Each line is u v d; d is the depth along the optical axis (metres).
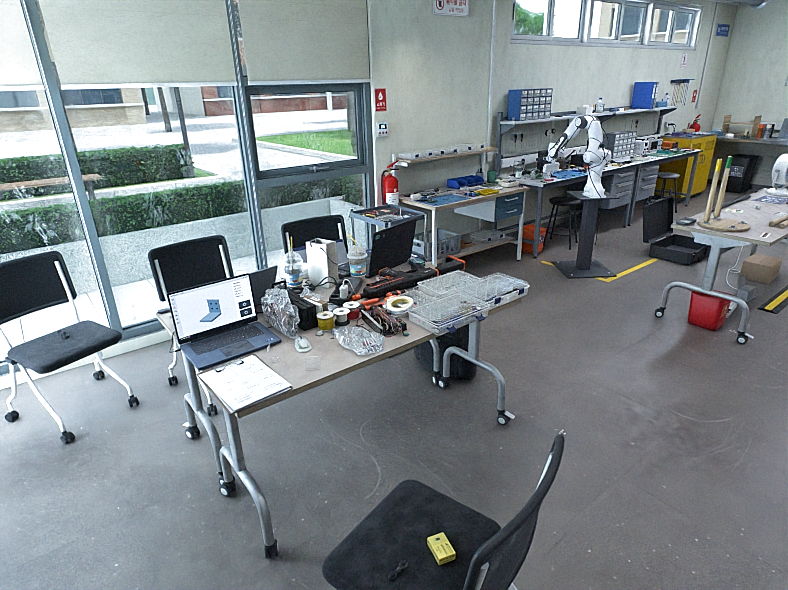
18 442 2.587
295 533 2.018
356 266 2.525
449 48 4.390
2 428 2.698
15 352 2.512
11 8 2.571
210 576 1.849
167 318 2.245
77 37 2.770
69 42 2.755
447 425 2.630
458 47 4.448
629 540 1.949
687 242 5.221
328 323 2.083
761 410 2.682
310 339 2.025
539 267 4.810
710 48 7.300
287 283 2.496
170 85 3.113
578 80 5.631
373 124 4.149
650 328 3.588
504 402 2.583
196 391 2.249
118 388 3.033
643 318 3.739
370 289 2.354
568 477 2.265
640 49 6.205
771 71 7.316
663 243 5.188
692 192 7.249
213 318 2.035
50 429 2.680
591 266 4.764
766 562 1.847
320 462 2.395
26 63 2.670
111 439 2.591
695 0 6.660
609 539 1.956
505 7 4.649
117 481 2.311
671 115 7.171
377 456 2.424
